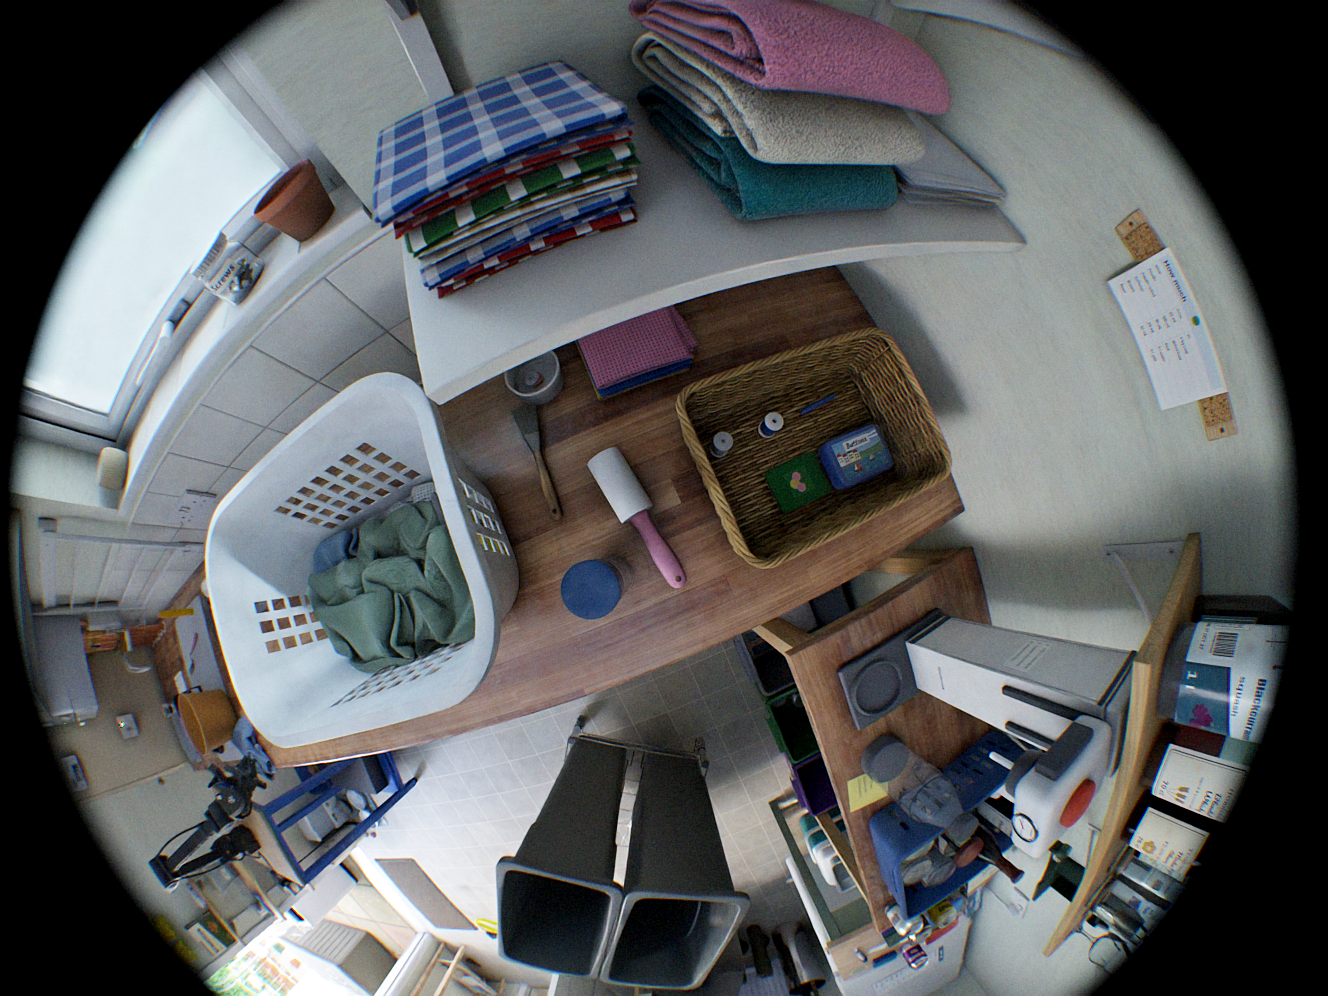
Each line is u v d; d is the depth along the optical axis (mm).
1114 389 202
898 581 881
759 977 942
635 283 215
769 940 1268
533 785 1393
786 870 1339
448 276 197
